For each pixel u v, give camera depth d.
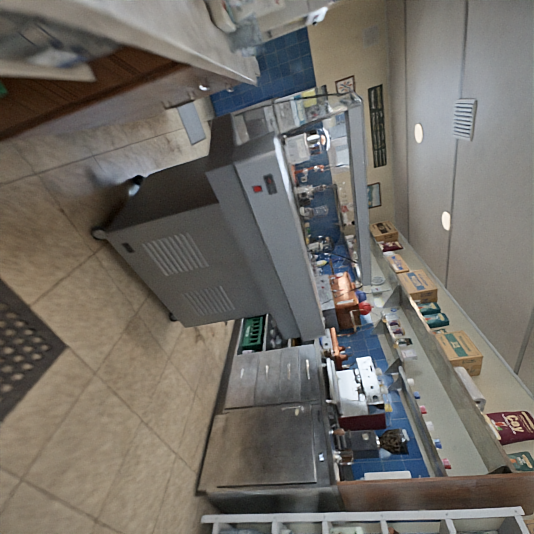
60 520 0.937
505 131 1.813
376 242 3.913
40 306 1.025
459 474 1.848
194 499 1.674
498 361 2.397
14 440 0.861
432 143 2.827
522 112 1.647
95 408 1.157
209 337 2.333
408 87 3.103
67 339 1.101
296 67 3.612
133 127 1.866
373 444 1.889
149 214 1.268
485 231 2.255
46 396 0.980
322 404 1.863
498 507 1.523
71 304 1.150
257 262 1.257
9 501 0.811
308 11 1.204
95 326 1.243
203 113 3.428
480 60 1.901
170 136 2.392
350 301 2.959
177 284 1.496
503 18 1.624
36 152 1.137
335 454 1.672
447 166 2.631
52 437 0.971
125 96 0.850
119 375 1.318
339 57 3.528
